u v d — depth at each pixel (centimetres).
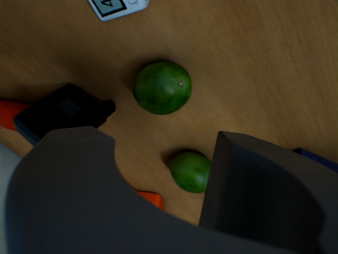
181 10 25.7
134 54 30.3
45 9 28.6
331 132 32.5
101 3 24.8
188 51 28.6
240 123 34.5
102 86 34.8
